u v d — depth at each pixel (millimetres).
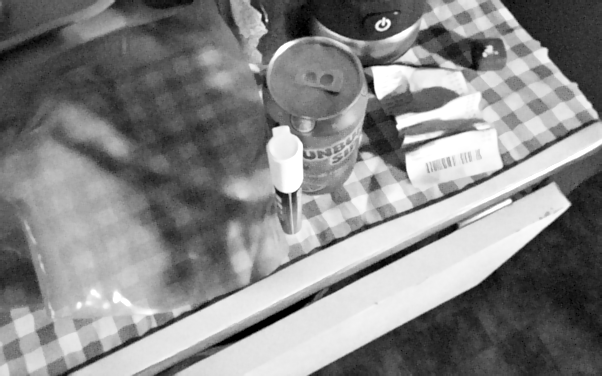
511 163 424
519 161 425
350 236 398
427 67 454
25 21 480
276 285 384
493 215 437
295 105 316
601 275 1142
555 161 426
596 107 987
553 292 1127
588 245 1170
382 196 412
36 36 452
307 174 369
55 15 482
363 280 414
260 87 454
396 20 403
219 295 380
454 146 418
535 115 442
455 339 1087
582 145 432
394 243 398
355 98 314
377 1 386
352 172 420
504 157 426
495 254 490
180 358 376
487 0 493
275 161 284
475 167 421
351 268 393
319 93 320
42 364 360
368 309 405
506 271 1146
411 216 406
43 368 359
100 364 361
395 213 406
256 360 389
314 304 406
